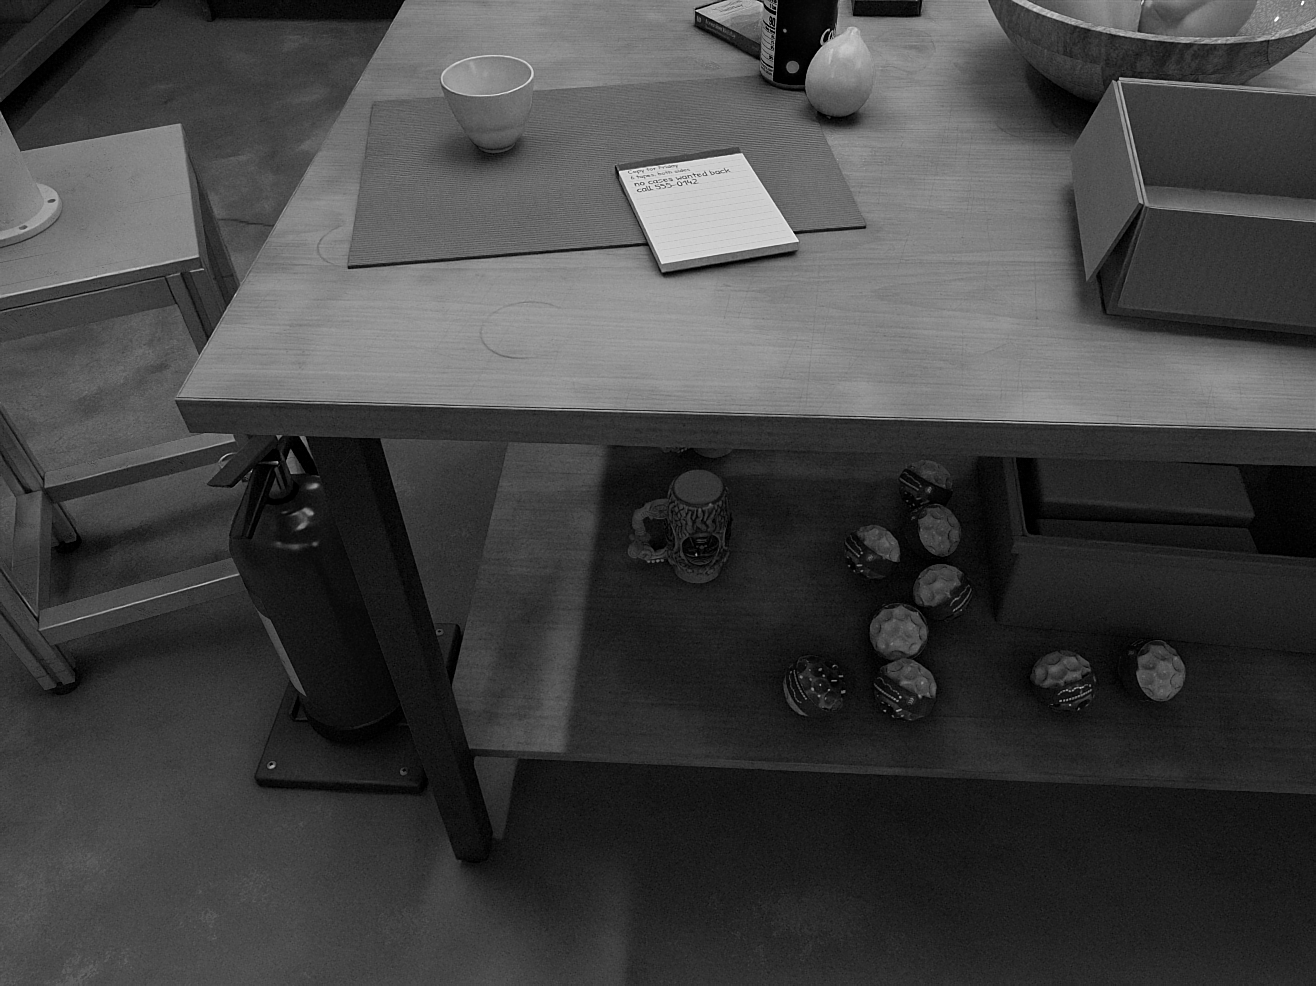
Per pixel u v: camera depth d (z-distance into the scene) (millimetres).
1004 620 1259
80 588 1595
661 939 1218
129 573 1615
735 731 1172
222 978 1195
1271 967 1187
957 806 1328
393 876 1275
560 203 831
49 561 1493
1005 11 878
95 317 1111
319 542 1134
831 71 888
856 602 1295
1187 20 887
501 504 1420
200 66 2867
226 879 1275
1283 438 646
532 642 1260
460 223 812
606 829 1313
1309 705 1184
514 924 1232
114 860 1294
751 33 1019
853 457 1473
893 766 1139
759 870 1274
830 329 717
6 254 1111
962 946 1208
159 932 1232
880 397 668
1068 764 1138
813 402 665
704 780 1358
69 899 1261
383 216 821
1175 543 1269
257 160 2502
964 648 1245
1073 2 891
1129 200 681
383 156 887
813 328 718
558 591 1314
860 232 800
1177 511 1312
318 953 1212
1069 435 654
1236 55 807
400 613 915
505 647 1256
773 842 1298
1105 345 701
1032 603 1227
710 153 865
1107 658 1232
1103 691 1201
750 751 1154
